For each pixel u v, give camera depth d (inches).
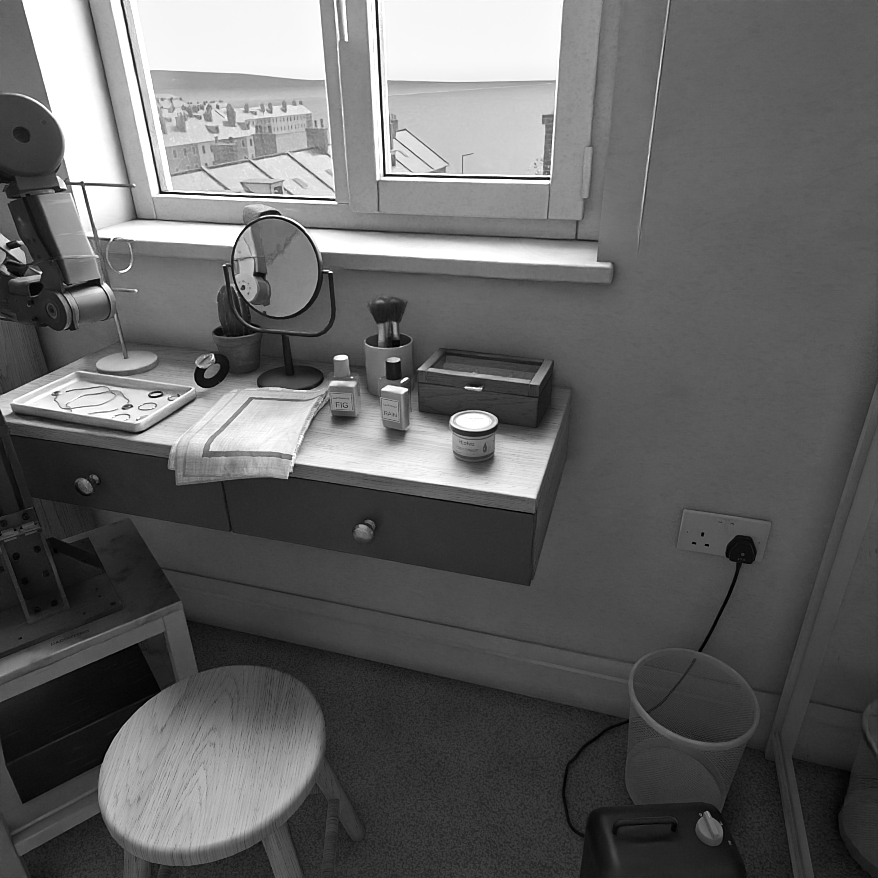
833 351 41.80
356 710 60.31
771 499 47.18
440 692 61.92
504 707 60.36
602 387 47.08
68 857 49.61
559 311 45.57
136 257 53.46
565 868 48.22
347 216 53.32
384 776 54.61
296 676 63.85
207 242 50.24
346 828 48.82
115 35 52.34
